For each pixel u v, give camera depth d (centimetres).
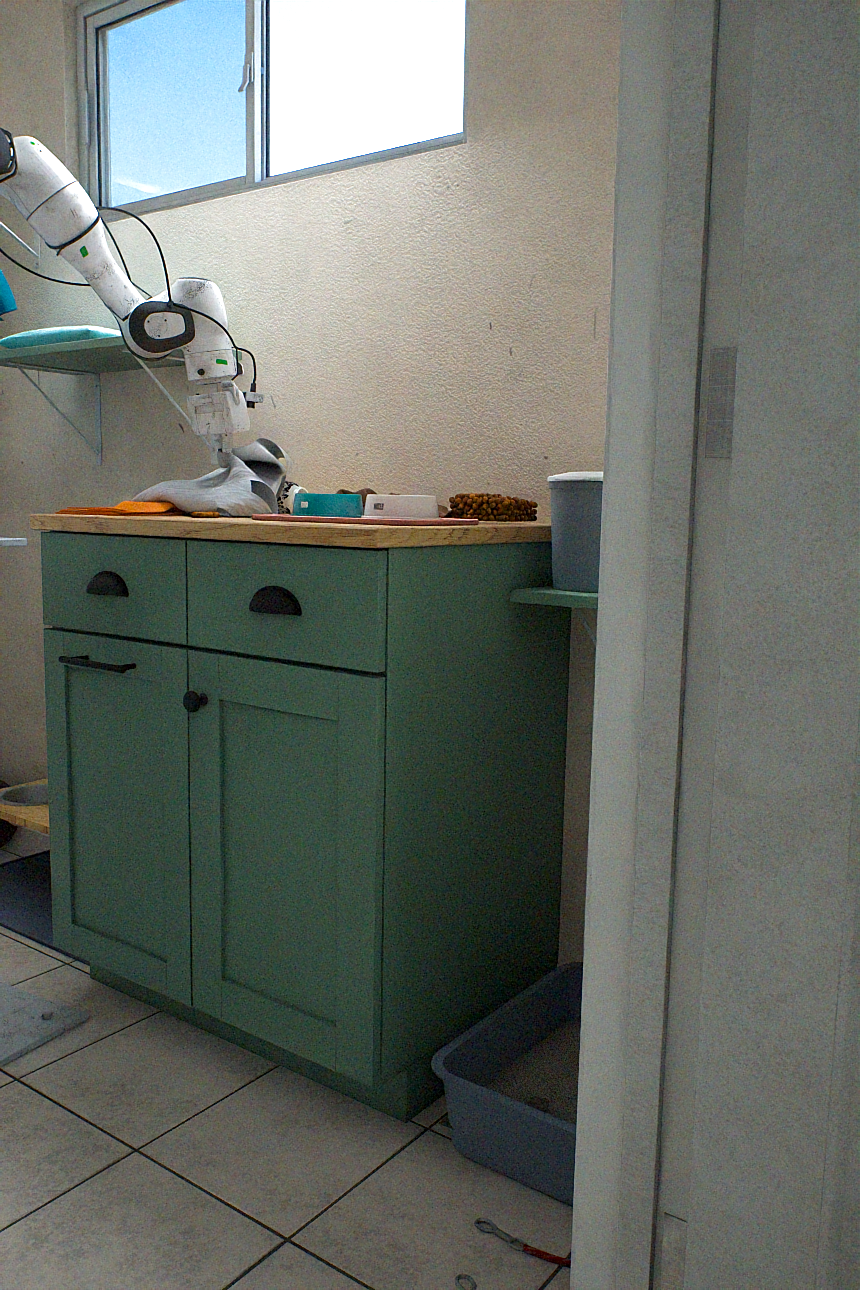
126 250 245.5
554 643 180.7
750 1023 83.6
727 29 81.9
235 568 156.3
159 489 192.2
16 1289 122.9
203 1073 170.2
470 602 158.4
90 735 183.1
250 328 224.2
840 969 78.8
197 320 186.2
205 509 181.7
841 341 74.5
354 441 210.1
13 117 266.4
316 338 213.5
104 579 172.5
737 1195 85.7
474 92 186.1
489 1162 146.4
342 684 145.9
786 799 80.1
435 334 196.1
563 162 177.3
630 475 90.4
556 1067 166.2
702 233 83.5
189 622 163.6
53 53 254.5
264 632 154.0
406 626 145.9
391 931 149.8
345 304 208.1
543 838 184.1
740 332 79.0
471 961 168.4
